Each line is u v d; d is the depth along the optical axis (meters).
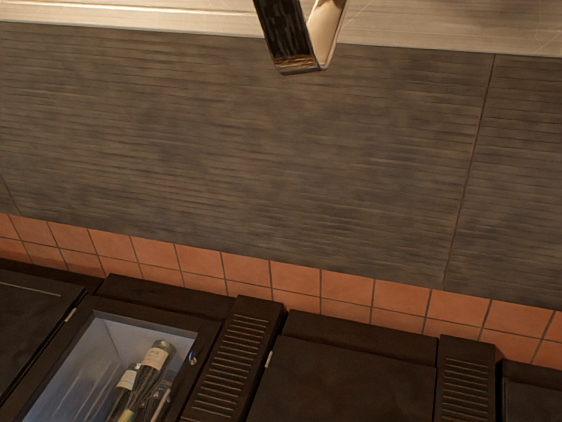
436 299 1.446
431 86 1.055
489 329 1.463
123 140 1.393
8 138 1.518
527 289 1.325
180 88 1.231
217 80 1.190
